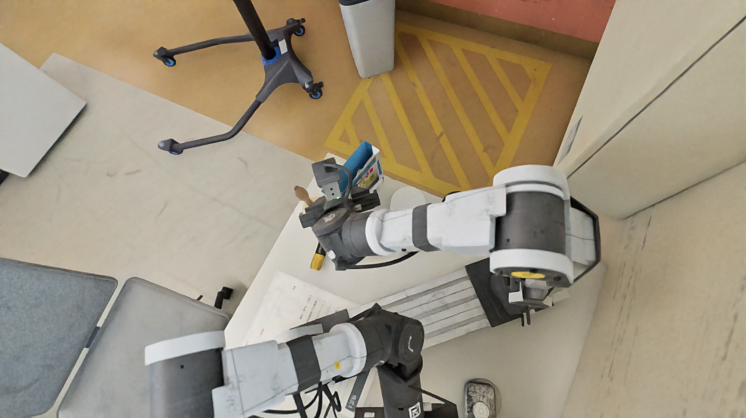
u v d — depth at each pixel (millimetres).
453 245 305
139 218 1706
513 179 288
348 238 408
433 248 344
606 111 553
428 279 724
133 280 1109
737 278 389
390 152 1642
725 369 356
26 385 899
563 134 1558
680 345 426
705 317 408
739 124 410
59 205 1797
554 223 269
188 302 1058
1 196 1869
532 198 276
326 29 1960
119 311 1066
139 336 1024
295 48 1943
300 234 795
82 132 1944
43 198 1826
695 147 468
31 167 1839
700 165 491
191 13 2155
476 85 1702
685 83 396
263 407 274
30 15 2364
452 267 725
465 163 1574
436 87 1732
